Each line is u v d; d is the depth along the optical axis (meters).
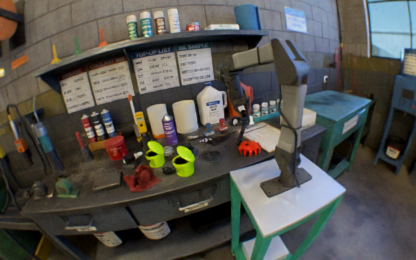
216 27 0.893
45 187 0.473
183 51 1.047
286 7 1.163
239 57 0.484
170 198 0.567
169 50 1.015
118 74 0.955
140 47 0.853
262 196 0.443
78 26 0.751
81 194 0.520
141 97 1.063
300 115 0.373
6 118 0.677
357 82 1.622
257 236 0.362
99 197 0.510
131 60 0.959
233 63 0.513
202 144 0.847
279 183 0.466
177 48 1.027
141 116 0.799
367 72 1.414
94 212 0.481
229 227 0.982
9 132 0.717
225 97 1.112
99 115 0.997
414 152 0.813
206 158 0.715
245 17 0.913
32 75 0.710
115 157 0.774
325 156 0.914
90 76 0.890
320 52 1.485
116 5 0.792
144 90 1.049
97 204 0.473
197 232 0.966
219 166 0.646
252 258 0.422
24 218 0.467
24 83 0.694
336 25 1.462
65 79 0.826
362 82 1.539
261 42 1.211
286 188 0.438
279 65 0.345
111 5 0.780
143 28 0.794
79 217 0.465
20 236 0.548
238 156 0.693
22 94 0.708
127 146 0.933
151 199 0.530
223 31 0.859
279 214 0.364
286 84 0.345
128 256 0.777
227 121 1.112
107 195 0.523
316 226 0.453
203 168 0.648
